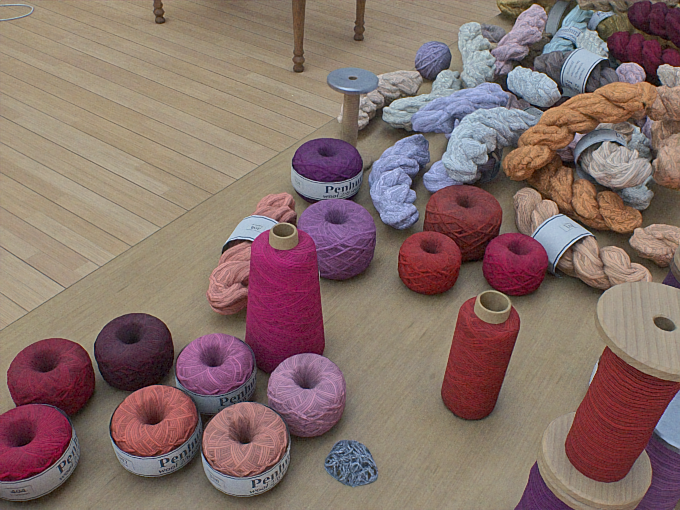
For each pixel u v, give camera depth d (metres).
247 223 0.840
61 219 2.230
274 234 0.647
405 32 3.710
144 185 2.411
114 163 2.515
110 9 3.761
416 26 3.791
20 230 2.173
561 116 0.962
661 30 1.220
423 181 1.002
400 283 0.863
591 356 0.779
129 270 0.857
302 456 0.655
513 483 0.644
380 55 3.441
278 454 0.601
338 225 0.831
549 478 0.482
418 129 1.018
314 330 0.711
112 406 0.690
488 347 0.622
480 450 0.671
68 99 2.896
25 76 3.050
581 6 1.366
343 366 0.748
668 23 1.197
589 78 1.131
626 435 0.432
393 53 3.470
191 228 0.932
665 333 0.390
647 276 0.825
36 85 2.985
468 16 3.962
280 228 0.665
